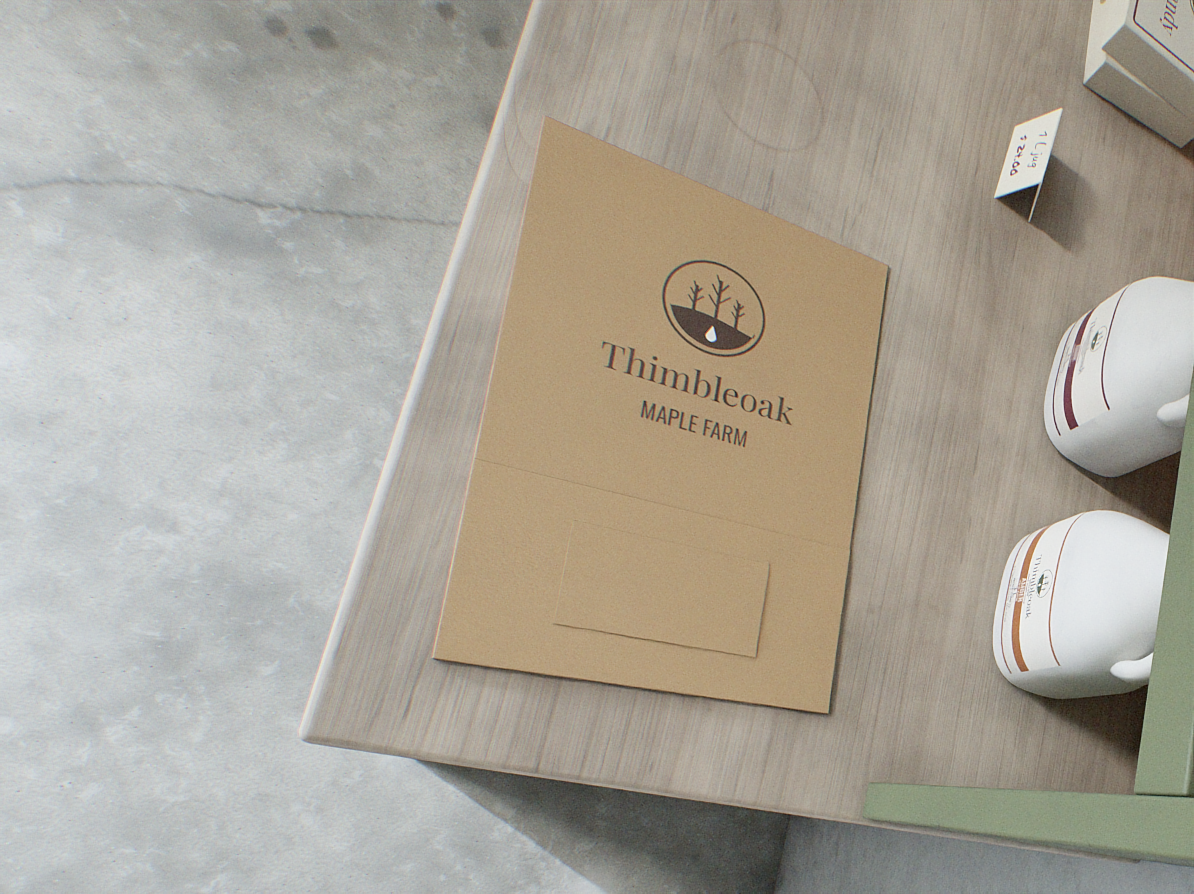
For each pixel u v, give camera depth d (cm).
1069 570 56.1
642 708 50.0
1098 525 56.5
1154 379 58.2
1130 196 73.0
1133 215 73.0
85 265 102.5
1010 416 64.9
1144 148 74.2
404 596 44.4
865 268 59.2
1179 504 37.7
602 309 50.1
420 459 45.1
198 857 104.1
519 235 48.2
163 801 102.8
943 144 63.5
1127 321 59.9
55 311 100.9
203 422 107.0
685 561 51.4
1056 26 69.9
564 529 48.1
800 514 55.6
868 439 58.7
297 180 113.6
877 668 57.9
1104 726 67.6
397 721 43.9
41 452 99.5
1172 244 75.2
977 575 62.5
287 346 111.9
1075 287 69.1
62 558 99.8
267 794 107.8
